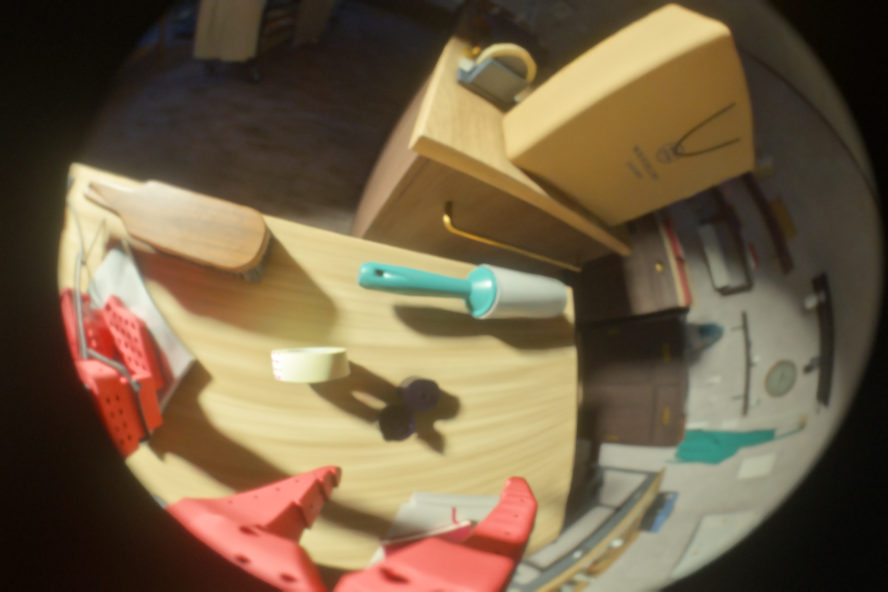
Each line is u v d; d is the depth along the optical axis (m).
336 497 0.105
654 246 1.331
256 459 0.086
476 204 0.393
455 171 0.314
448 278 0.213
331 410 0.147
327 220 0.982
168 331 0.076
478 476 0.187
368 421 0.160
